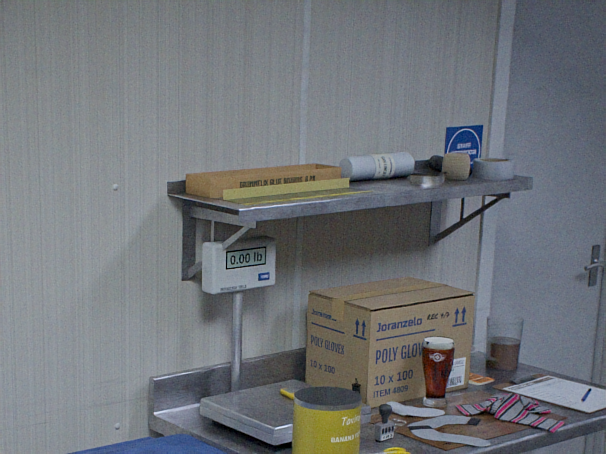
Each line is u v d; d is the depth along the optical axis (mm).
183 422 3367
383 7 3654
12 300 3140
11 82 3009
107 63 3152
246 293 3588
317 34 3531
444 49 3838
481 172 3717
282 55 3474
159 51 3235
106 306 3312
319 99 3588
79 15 3077
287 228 3625
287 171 3544
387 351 3492
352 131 3691
